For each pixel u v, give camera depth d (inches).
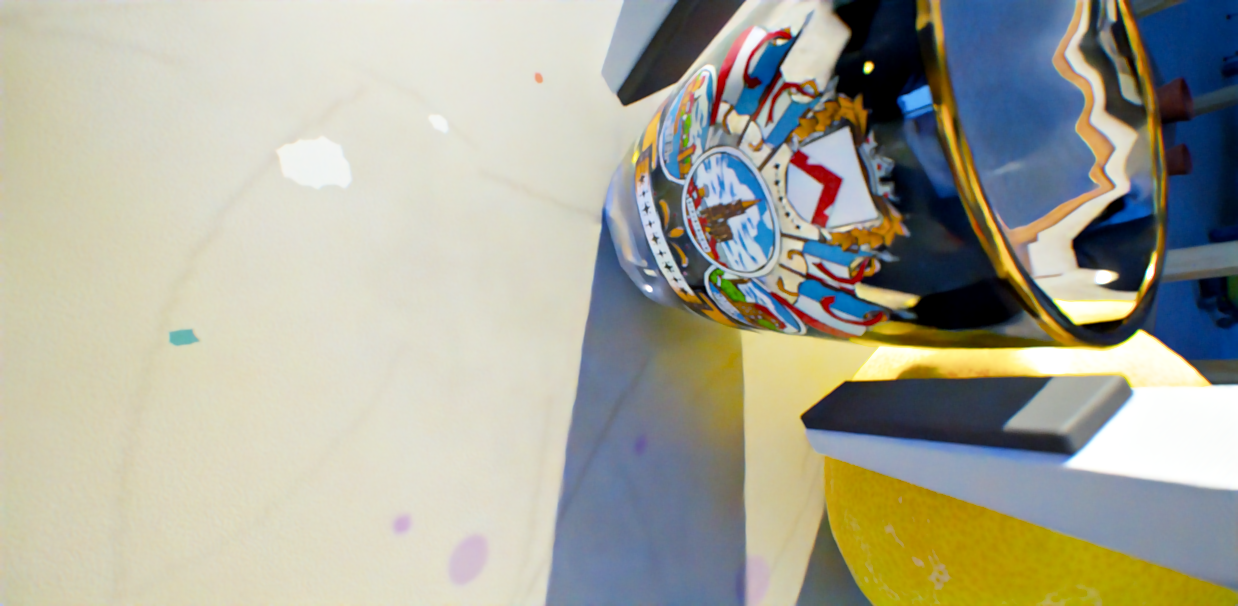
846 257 2.19
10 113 2.36
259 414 2.70
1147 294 2.46
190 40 2.71
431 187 3.26
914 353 3.61
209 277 2.65
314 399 2.83
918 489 3.23
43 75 2.43
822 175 2.10
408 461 3.03
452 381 3.20
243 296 2.72
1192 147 144.27
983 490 1.98
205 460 2.57
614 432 3.72
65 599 2.29
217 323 2.65
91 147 2.48
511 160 3.54
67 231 2.41
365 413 2.94
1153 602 2.75
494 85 3.53
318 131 2.97
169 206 2.60
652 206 3.12
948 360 3.42
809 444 4.69
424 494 3.06
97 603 2.34
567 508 3.49
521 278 3.49
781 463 4.50
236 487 2.62
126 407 2.45
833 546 4.72
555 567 3.40
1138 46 2.76
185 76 2.69
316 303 2.88
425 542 3.03
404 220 3.16
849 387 2.81
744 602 4.15
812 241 2.26
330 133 3.00
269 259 2.79
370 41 3.16
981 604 3.04
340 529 2.83
